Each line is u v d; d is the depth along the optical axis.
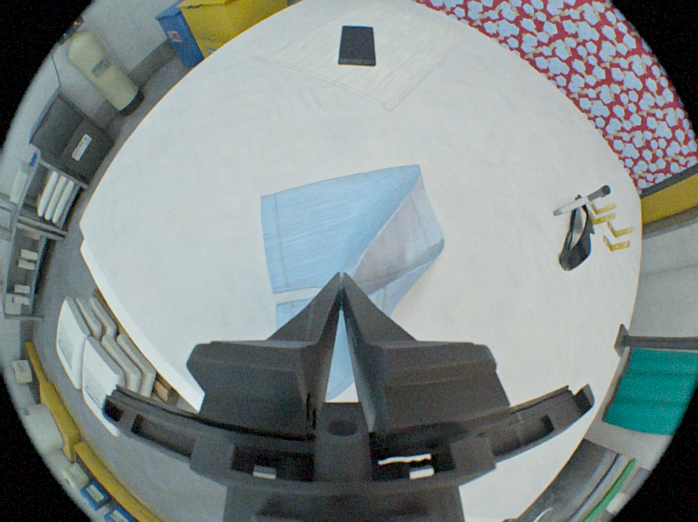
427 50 0.352
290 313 0.277
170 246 0.284
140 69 1.102
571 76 0.308
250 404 0.053
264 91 0.324
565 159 0.335
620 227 0.326
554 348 0.283
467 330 0.284
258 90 0.324
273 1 0.704
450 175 0.312
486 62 0.363
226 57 0.339
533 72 0.377
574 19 0.154
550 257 0.303
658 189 0.259
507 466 0.252
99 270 0.274
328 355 0.093
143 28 0.767
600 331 0.289
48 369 0.827
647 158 0.253
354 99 0.325
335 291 0.104
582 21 0.140
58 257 1.012
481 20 0.350
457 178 0.312
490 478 0.248
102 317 0.785
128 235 0.283
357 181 0.298
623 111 0.241
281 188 0.300
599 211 0.312
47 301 0.941
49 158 0.695
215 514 0.826
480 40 0.380
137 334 0.266
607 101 0.268
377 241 0.293
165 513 0.751
